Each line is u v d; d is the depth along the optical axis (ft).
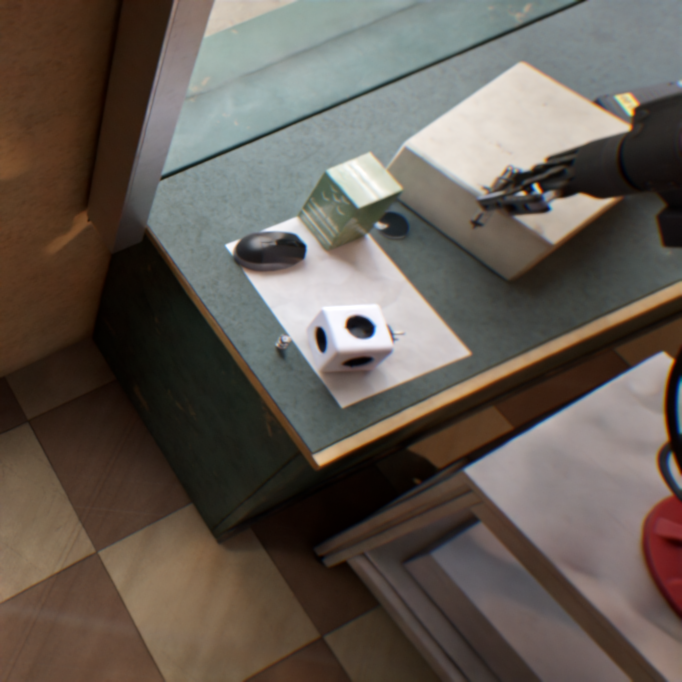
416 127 4.315
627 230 3.979
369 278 3.847
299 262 3.893
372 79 4.491
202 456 4.595
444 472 4.754
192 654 4.669
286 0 7.430
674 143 2.868
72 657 4.655
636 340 5.694
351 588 4.860
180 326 4.124
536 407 5.444
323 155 4.226
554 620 4.033
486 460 3.366
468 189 3.715
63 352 5.627
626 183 3.047
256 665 4.647
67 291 4.829
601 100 4.151
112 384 5.504
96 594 4.822
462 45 4.607
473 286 3.826
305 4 4.795
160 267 4.056
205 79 4.506
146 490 5.134
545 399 5.473
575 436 3.422
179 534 4.999
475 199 3.713
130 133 3.175
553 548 3.199
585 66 4.508
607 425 3.448
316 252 3.922
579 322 3.733
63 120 3.327
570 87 4.436
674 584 3.106
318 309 3.762
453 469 4.764
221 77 4.513
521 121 3.898
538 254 3.622
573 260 3.897
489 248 3.802
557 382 5.534
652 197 4.074
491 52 4.575
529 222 3.610
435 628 4.308
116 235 3.750
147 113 2.992
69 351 5.632
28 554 4.934
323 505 5.101
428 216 3.974
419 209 3.994
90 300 5.122
